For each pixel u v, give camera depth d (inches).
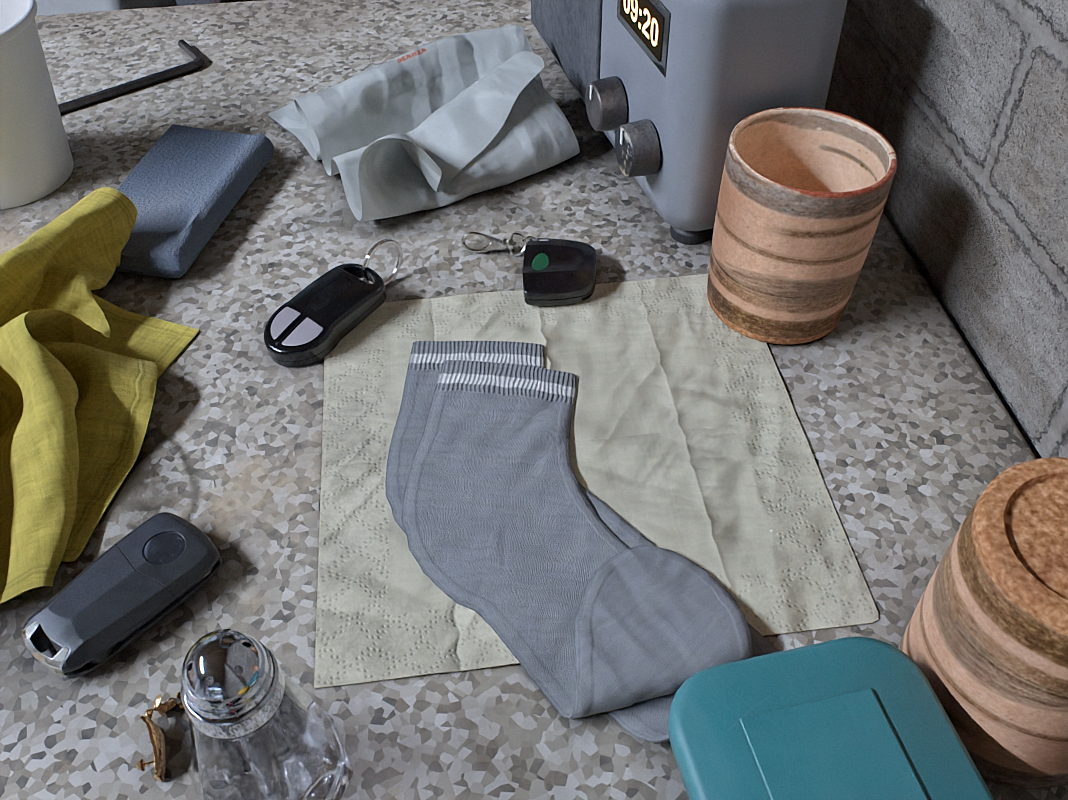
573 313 20.24
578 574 15.70
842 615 15.33
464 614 15.44
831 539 16.32
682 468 17.39
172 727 14.28
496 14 29.64
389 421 18.25
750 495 16.96
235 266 21.55
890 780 11.96
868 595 15.57
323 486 17.23
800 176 19.76
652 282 20.89
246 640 11.55
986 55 18.24
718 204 18.80
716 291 19.61
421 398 18.52
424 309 20.38
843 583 15.73
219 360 19.53
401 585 15.82
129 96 26.65
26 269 19.00
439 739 14.09
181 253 20.84
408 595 15.69
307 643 15.18
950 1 19.29
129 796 13.60
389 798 13.52
